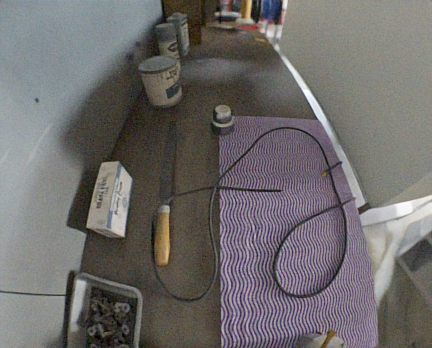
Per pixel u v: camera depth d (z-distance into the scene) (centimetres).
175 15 57.9
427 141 31.1
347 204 33.8
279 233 31.0
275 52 77.3
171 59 44.1
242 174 37.9
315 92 93.9
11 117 13.6
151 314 23.0
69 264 23.6
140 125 46.5
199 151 41.5
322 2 64.9
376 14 36.8
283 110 50.5
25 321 10.4
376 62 45.7
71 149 27.0
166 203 33.0
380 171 51.7
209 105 51.0
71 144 26.9
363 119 59.0
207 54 72.9
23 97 15.0
